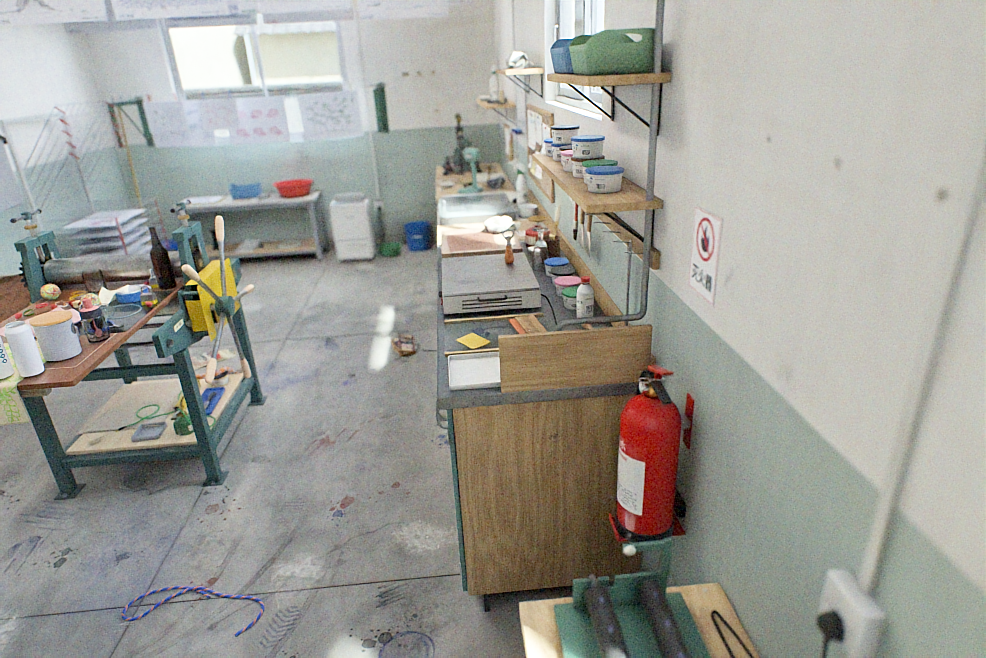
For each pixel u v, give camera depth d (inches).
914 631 30.76
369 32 220.65
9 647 80.19
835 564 37.08
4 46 174.14
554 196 125.04
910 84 28.29
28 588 89.46
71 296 104.55
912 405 29.17
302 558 92.40
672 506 61.03
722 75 46.96
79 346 82.15
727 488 51.81
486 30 223.53
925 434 29.01
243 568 91.09
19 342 74.22
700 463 57.41
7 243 169.40
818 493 38.31
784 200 39.64
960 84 25.58
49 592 88.56
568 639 48.78
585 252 92.13
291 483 109.40
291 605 84.34
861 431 33.69
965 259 25.99
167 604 85.52
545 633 50.67
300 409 133.27
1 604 86.93
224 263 106.99
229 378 131.21
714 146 49.29
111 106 192.38
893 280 30.35
